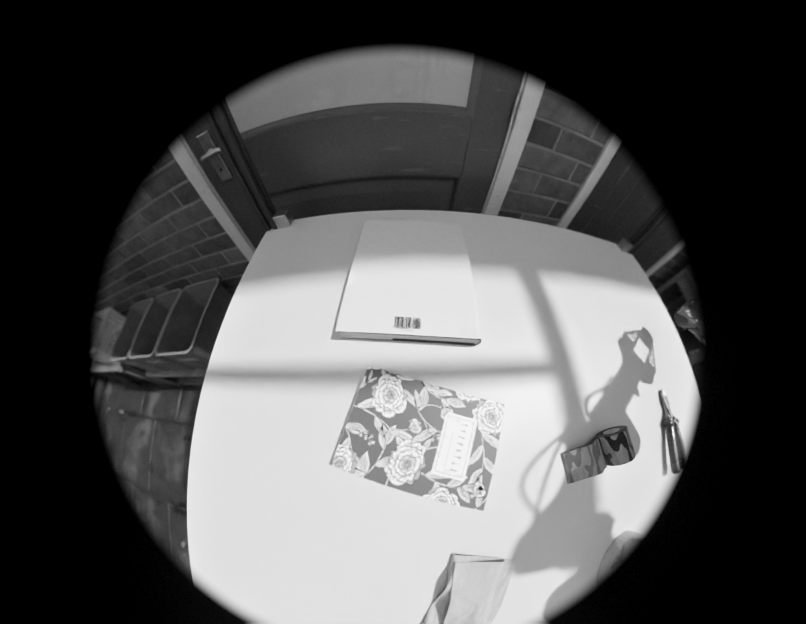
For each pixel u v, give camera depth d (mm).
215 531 183
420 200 540
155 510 694
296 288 350
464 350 297
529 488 215
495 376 280
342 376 282
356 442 234
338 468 232
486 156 398
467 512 208
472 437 235
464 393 258
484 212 562
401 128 342
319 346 301
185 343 713
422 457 227
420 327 284
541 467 225
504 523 199
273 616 136
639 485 191
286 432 249
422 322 288
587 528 180
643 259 632
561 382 273
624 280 381
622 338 306
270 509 206
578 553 166
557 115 252
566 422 248
